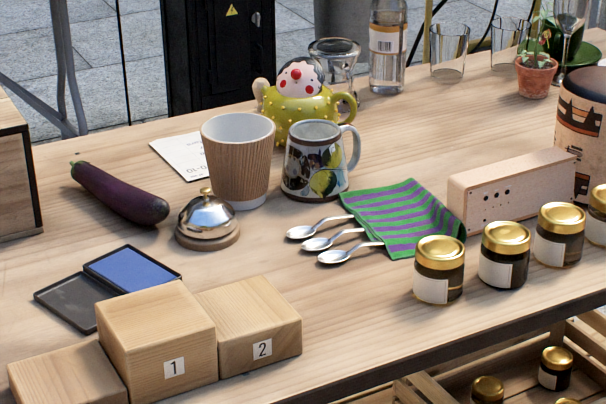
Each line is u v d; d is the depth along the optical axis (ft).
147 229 4.609
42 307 4.085
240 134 4.853
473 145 5.334
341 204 4.799
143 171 5.098
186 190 4.925
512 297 4.130
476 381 6.347
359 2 9.988
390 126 5.541
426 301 4.077
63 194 4.896
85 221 4.673
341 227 4.616
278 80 5.240
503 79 6.104
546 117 5.632
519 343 7.077
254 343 3.679
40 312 4.056
